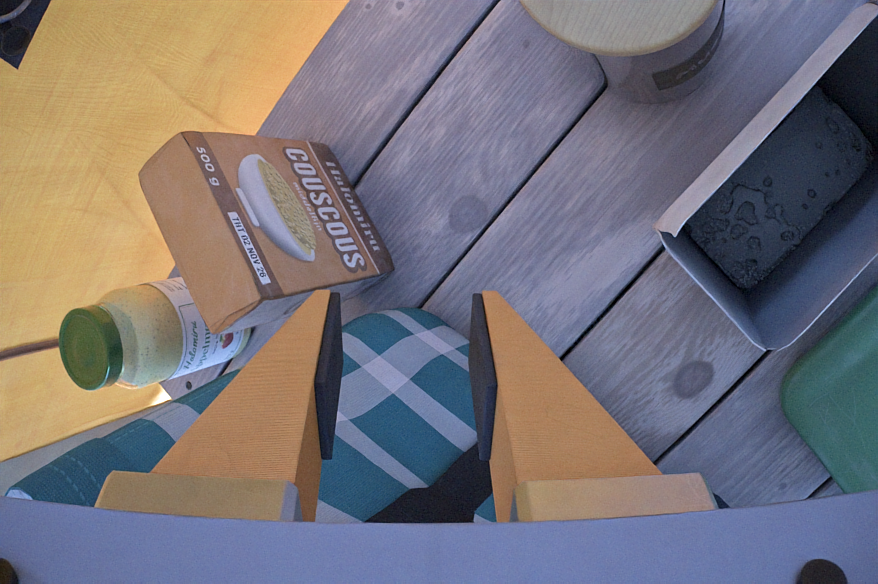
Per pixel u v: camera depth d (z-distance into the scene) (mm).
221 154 396
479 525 74
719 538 72
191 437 105
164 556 68
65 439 770
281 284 387
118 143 499
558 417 112
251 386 117
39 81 386
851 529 71
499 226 488
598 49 282
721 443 451
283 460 102
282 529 73
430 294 521
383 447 320
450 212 500
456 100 486
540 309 486
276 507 89
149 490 90
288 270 399
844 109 378
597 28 279
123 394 822
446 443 355
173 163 378
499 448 119
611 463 103
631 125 443
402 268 521
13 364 581
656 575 68
